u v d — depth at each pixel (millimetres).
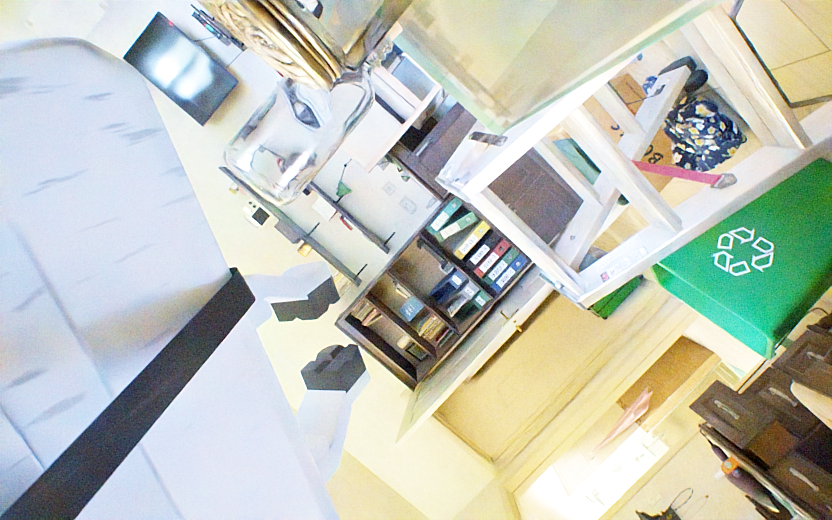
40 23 3696
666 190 2379
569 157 2032
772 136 939
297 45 131
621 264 1085
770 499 1987
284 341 4015
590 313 4835
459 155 1148
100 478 84
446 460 4144
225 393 118
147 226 106
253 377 125
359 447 4135
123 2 3670
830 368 1689
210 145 3807
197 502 109
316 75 143
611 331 4291
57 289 90
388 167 3818
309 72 141
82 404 94
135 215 104
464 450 4116
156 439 102
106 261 98
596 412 3835
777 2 1056
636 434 5040
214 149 3811
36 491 75
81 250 94
